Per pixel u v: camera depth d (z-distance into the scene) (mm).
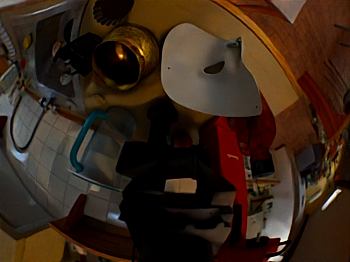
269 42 146
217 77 168
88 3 79
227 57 147
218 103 166
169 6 130
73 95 332
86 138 422
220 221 56
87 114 407
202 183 109
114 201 362
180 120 384
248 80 132
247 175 1372
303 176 2015
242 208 226
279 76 200
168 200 69
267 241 98
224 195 78
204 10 131
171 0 119
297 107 1210
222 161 279
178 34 164
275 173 1864
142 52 144
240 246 130
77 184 316
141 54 146
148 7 130
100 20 129
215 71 230
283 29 499
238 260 91
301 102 1111
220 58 156
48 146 296
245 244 133
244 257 88
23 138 170
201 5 123
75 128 410
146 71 175
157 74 252
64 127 379
